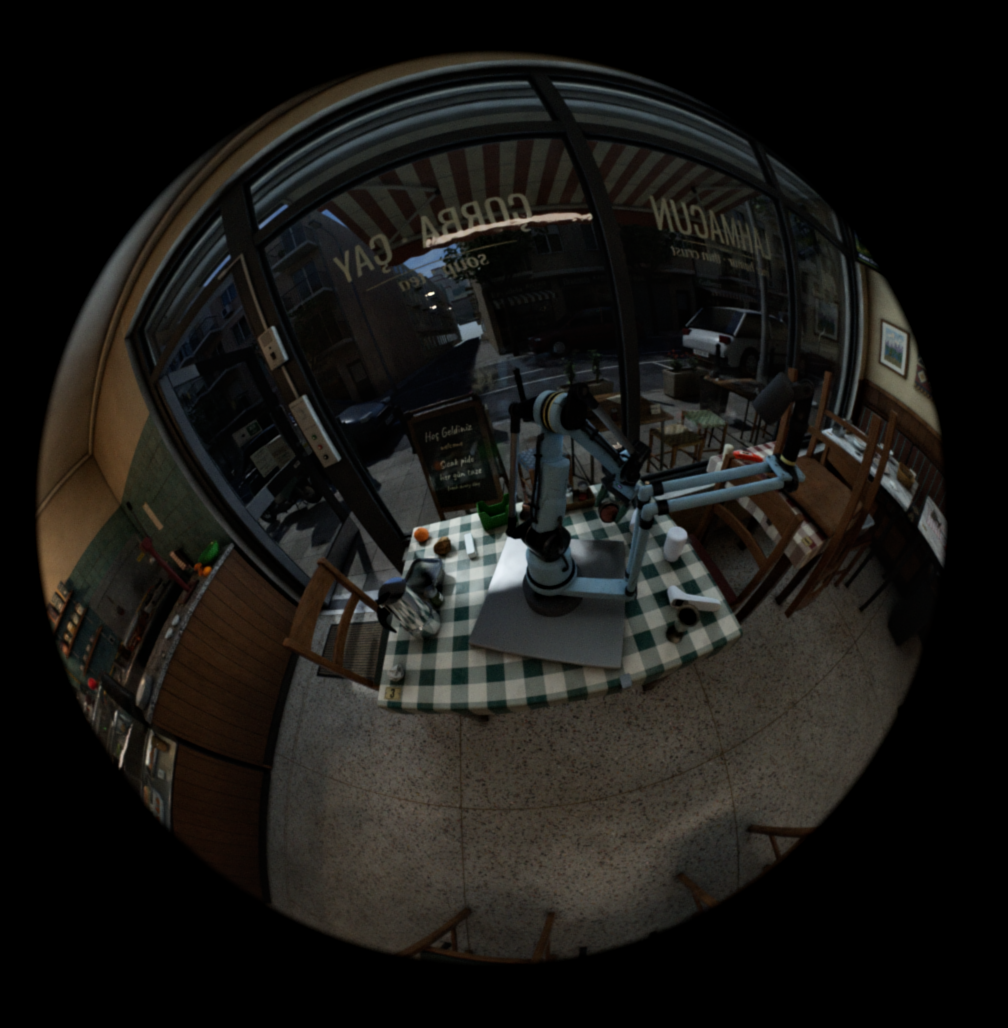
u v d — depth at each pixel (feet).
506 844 1.598
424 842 1.671
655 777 1.859
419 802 2.269
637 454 1.542
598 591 1.693
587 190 1.311
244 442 4.238
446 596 2.450
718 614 1.479
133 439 1.972
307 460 6.479
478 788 2.409
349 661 4.579
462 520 3.299
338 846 1.356
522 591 2.206
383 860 1.293
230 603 3.465
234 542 4.020
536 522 1.560
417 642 2.118
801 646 1.977
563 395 1.166
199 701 1.844
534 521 1.567
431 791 2.422
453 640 2.061
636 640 1.620
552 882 0.921
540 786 2.282
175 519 3.508
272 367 2.251
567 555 1.708
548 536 1.542
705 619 1.503
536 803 2.079
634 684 1.455
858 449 1.531
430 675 1.845
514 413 1.350
